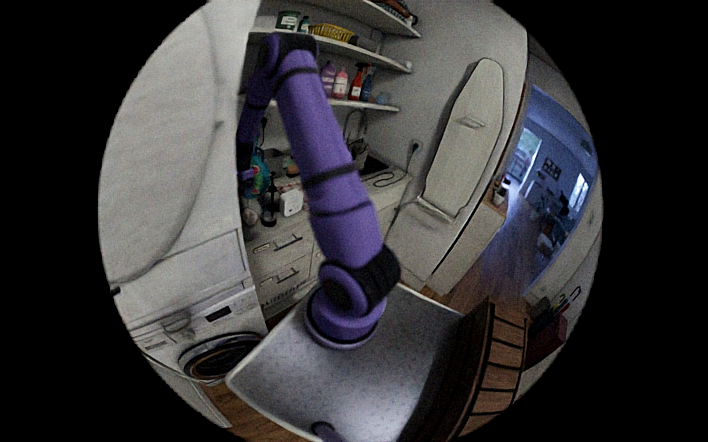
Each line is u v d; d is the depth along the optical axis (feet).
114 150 0.314
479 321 1.407
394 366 1.339
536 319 4.950
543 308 4.538
